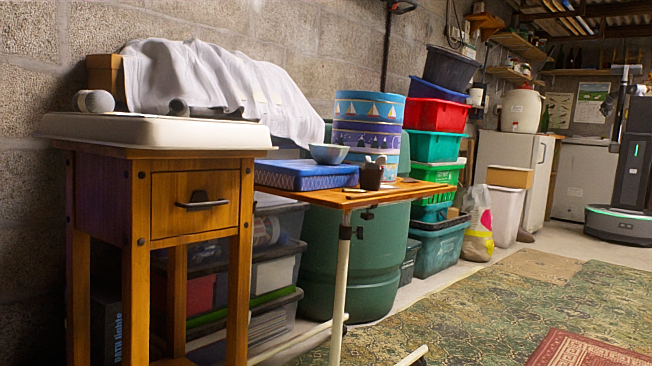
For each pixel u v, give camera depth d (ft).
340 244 3.421
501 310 6.866
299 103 5.282
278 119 4.804
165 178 2.725
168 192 2.751
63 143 2.957
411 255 7.606
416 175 7.875
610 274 9.244
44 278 4.529
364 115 4.185
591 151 14.389
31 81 4.194
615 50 14.863
